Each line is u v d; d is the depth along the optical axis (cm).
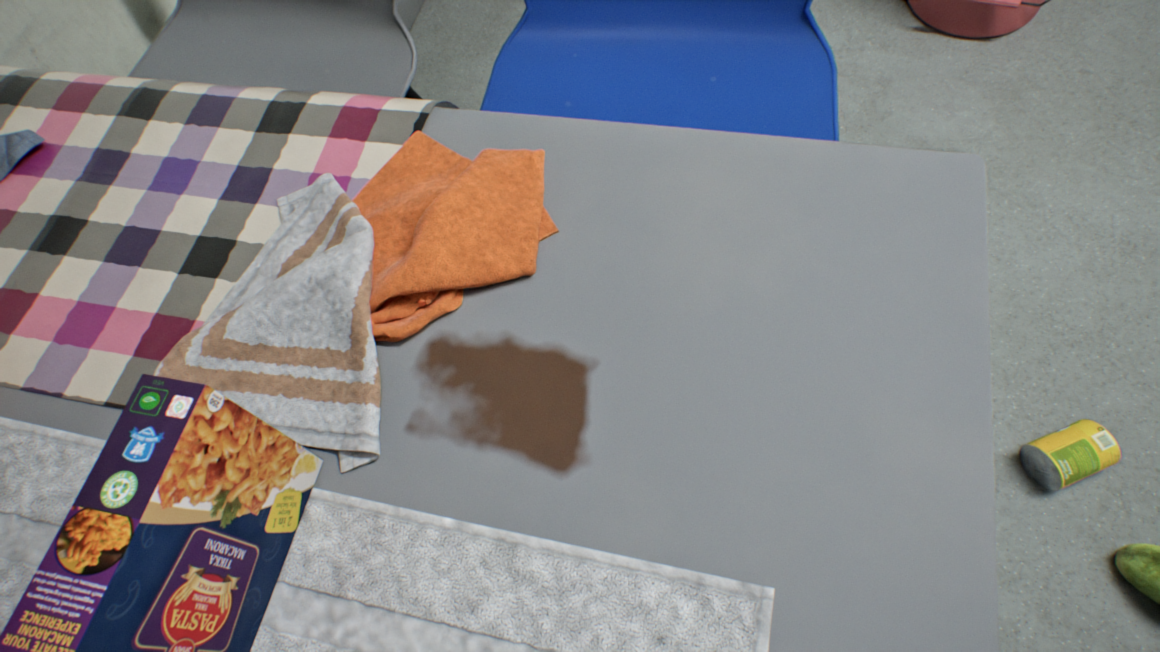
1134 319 118.0
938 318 44.9
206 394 33.9
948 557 38.3
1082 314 119.5
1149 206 127.4
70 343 52.5
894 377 43.4
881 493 40.3
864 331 45.1
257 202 56.7
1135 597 99.4
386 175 55.8
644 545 40.7
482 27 172.8
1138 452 108.2
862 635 37.1
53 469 47.4
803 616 37.9
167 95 63.6
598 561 40.2
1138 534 103.0
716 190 51.7
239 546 37.9
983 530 38.7
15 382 51.5
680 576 39.2
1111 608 99.1
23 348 52.9
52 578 30.2
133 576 31.0
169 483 32.3
